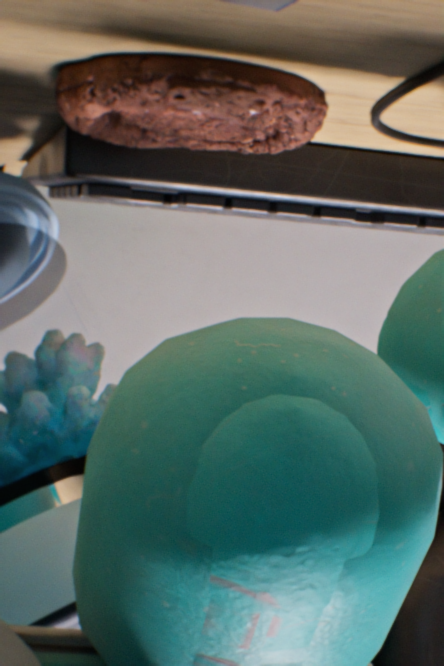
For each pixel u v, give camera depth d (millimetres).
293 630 73
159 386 72
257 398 70
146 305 3484
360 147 544
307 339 74
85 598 80
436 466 76
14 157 626
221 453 69
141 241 3465
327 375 72
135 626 76
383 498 71
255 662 75
